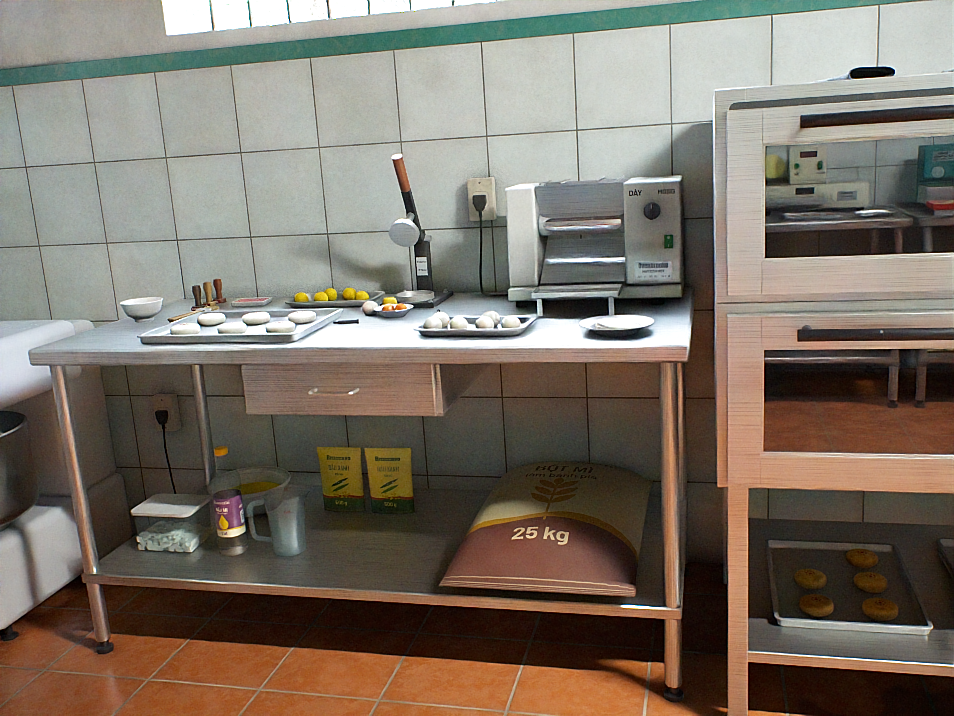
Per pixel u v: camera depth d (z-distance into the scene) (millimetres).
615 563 2056
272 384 2118
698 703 2044
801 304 1694
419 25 2549
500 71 2515
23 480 2514
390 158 2645
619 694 2096
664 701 2060
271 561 2367
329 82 2636
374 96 2614
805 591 2119
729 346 1709
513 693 2126
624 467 2691
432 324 2065
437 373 2036
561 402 2691
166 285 2913
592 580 2045
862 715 1967
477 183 2565
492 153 2572
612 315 2063
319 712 2102
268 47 2655
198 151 2781
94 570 2370
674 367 1891
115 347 2183
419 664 2270
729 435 1747
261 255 2811
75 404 2785
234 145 2749
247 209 2787
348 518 2611
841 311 1674
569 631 2376
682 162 2457
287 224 2767
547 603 2073
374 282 2744
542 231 2346
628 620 2411
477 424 2770
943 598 2057
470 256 2655
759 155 1620
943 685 2051
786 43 2331
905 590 2095
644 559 2243
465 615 2491
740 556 1853
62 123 2869
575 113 2494
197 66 2720
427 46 2548
